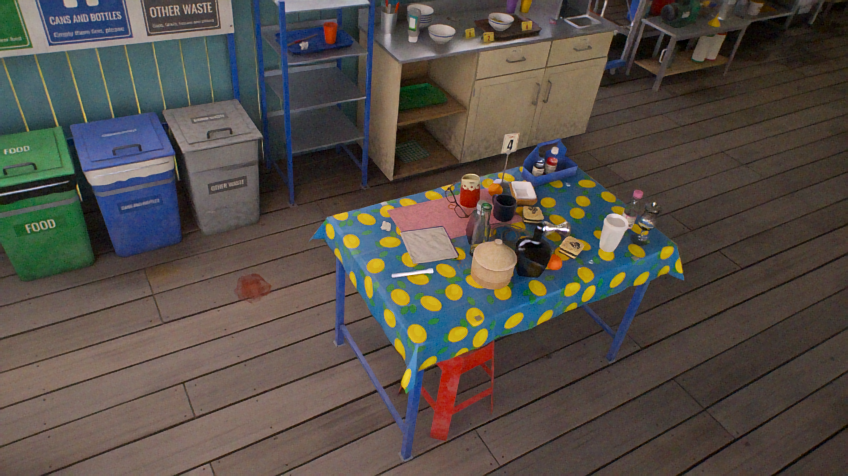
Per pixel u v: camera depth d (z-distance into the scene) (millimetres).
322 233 2458
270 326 2921
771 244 3799
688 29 5144
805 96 5544
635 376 2903
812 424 2791
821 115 5271
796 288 3504
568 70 4027
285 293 3095
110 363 2680
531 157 2725
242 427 2505
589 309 2998
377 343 2903
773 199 4204
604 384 2848
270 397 2624
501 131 4045
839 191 4355
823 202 4226
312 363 2779
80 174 3393
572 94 4185
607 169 4288
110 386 2595
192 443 2432
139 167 2890
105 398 2550
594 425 2672
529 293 2194
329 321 2979
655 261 2467
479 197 2527
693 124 4934
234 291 3070
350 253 2277
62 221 2881
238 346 2814
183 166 3142
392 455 2470
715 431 2711
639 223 2426
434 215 2481
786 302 3405
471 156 4047
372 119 3823
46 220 2839
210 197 3209
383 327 2146
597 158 4391
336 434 2520
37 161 2759
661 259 2485
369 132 3913
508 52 3670
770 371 3025
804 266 3665
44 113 3118
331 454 2449
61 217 2866
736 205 4096
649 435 2661
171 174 3020
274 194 3709
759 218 4004
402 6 3706
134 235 3123
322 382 2707
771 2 6876
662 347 3061
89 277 3054
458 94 3848
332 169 3974
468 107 3796
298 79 3543
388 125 3649
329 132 3627
